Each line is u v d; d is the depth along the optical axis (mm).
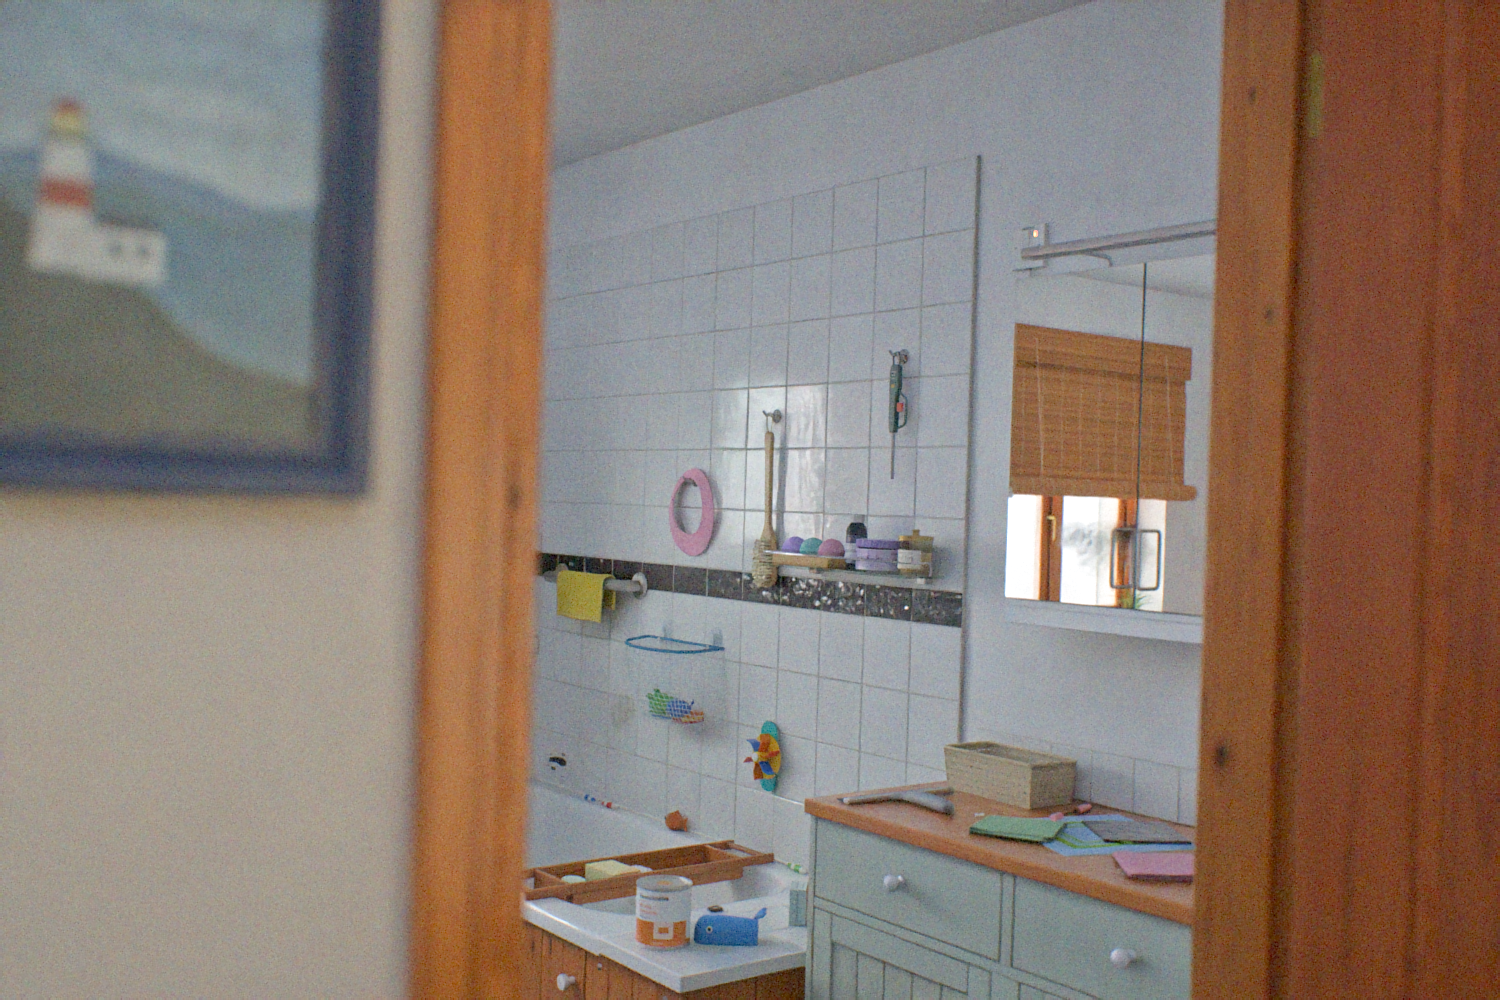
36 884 707
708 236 3846
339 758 797
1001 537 3029
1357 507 1296
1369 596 1285
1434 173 1249
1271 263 1403
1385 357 1277
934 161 3207
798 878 3410
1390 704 1266
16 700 700
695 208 3916
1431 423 1246
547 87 850
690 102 3699
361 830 806
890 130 3321
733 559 3731
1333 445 1316
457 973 821
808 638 3491
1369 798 1280
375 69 780
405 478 816
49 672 708
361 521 801
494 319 833
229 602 759
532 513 850
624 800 4105
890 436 3281
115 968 730
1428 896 1245
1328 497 1319
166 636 741
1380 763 1273
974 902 2453
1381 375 1280
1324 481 1322
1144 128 2767
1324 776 1316
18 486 680
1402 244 1267
